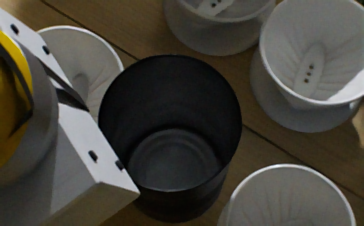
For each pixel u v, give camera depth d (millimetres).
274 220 633
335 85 651
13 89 266
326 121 674
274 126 678
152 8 713
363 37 636
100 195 324
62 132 318
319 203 611
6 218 316
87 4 715
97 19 710
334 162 667
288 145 672
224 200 658
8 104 262
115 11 713
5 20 348
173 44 702
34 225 312
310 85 680
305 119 674
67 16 714
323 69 683
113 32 706
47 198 313
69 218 327
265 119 680
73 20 714
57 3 716
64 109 338
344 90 633
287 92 600
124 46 702
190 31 700
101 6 714
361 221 651
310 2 637
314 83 680
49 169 316
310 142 673
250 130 677
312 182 591
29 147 291
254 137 675
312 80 681
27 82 281
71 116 342
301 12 645
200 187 476
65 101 351
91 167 312
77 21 710
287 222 642
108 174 332
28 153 292
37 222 312
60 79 354
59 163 315
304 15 650
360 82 622
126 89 517
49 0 717
